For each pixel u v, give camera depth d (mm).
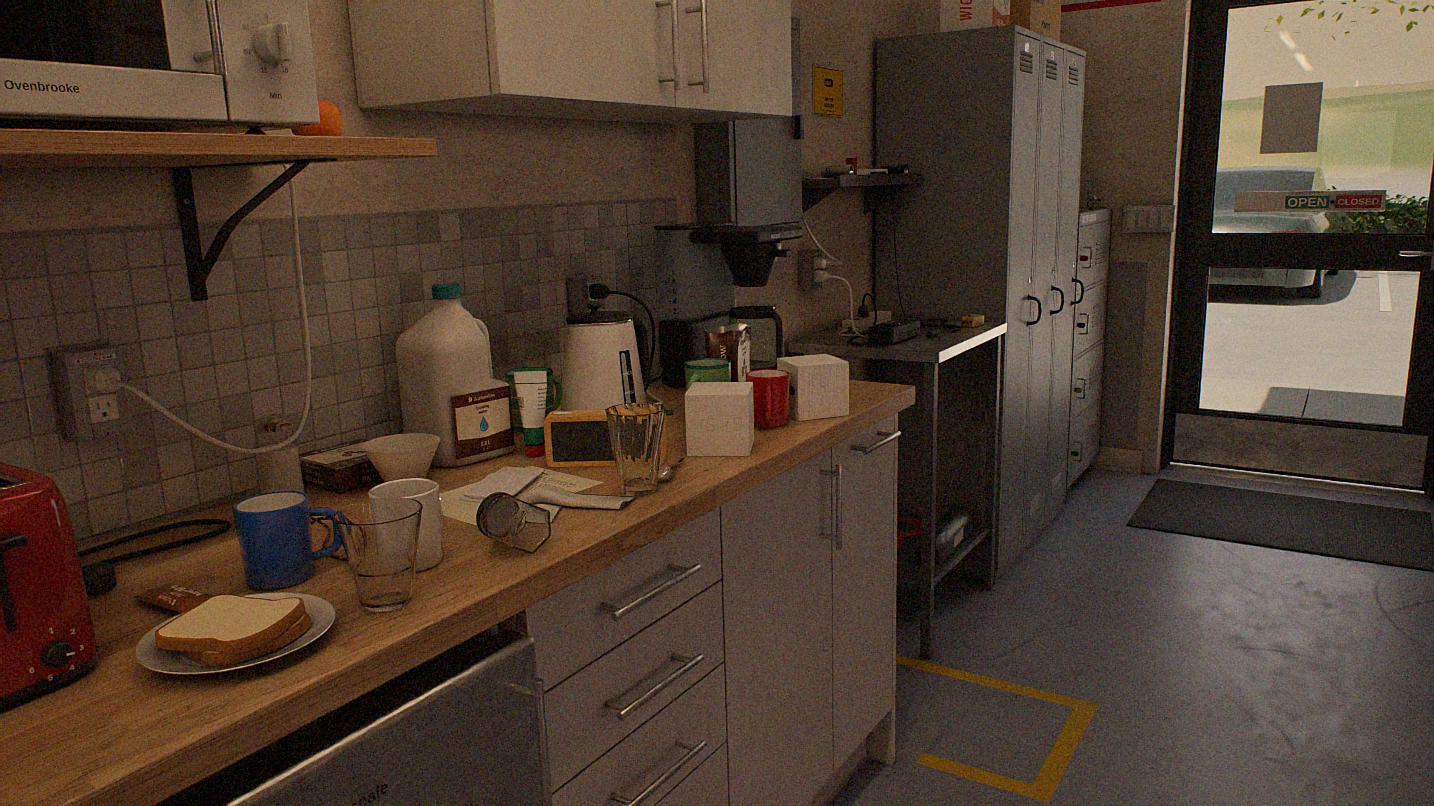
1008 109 3050
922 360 2697
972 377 3276
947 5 3241
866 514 2099
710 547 1585
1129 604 3195
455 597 1115
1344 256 4151
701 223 2196
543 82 1535
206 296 1442
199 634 968
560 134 2045
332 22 1580
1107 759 2360
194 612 1013
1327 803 2173
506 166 1925
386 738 1007
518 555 1236
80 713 887
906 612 3185
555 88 1558
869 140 3295
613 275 2226
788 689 1863
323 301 1608
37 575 906
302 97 1129
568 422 1604
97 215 1313
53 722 874
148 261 1371
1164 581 3364
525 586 1169
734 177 2428
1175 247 4422
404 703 1036
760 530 1718
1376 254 4089
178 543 1303
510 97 1514
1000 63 3036
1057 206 3585
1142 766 2328
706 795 1643
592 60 1625
